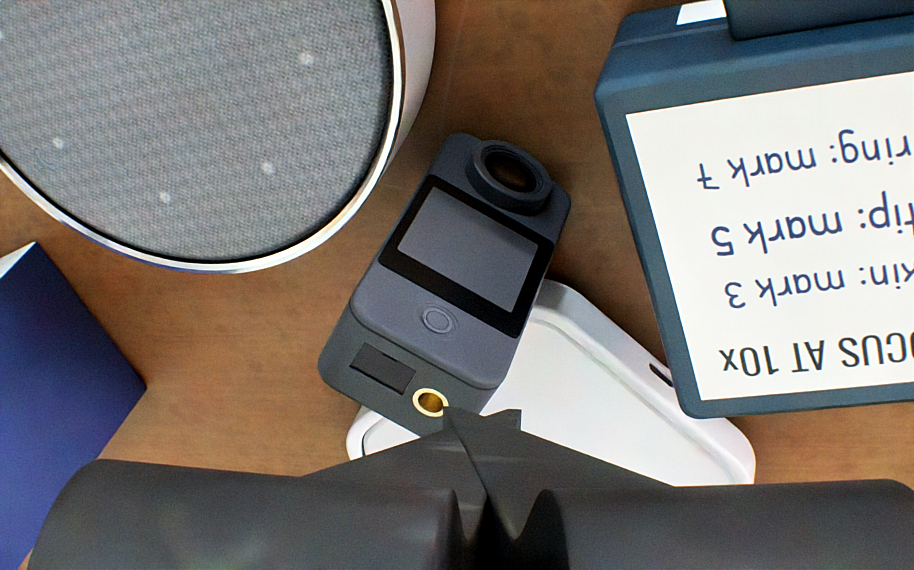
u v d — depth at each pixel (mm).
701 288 227
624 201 222
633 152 214
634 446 289
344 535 52
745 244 218
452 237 234
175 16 230
